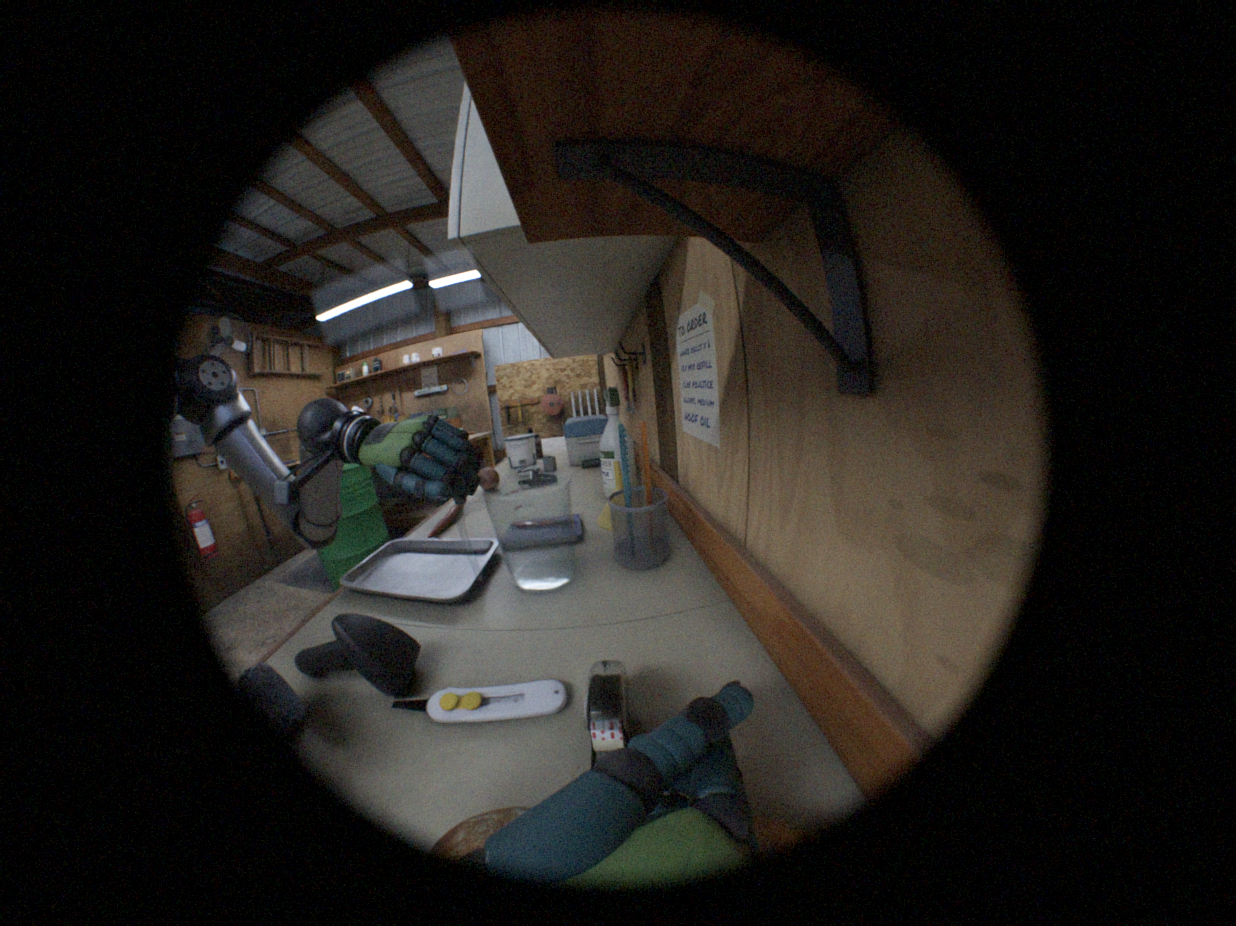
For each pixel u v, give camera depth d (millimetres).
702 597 295
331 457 226
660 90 56
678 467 513
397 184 1116
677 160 93
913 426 89
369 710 136
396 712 143
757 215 139
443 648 231
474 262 335
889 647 90
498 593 335
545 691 179
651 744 56
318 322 2490
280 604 1042
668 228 163
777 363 195
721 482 332
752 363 232
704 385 348
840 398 137
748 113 61
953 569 64
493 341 2818
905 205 60
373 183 1028
